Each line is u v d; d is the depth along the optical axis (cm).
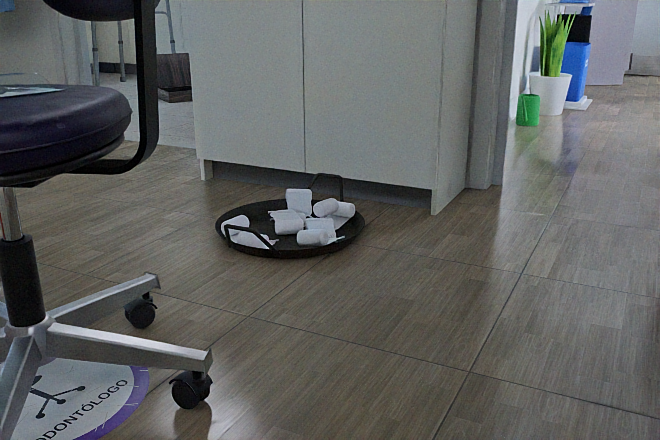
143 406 100.6
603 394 103.1
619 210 189.5
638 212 187.7
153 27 83.2
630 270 148.9
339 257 156.8
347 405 100.8
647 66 486.4
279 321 126.5
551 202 196.8
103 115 85.1
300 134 195.8
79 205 195.5
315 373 109.3
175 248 162.6
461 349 116.4
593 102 372.4
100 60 507.0
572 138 281.8
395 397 102.8
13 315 95.9
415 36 170.7
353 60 180.7
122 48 455.3
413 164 182.1
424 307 131.9
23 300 95.2
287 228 168.8
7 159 73.0
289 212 175.3
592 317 127.5
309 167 197.9
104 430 95.0
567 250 160.5
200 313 129.7
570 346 117.2
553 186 212.8
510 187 211.9
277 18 187.4
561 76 338.9
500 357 113.8
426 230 174.2
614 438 92.9
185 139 281.9
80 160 82.4
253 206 186.0
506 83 203.3
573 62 346.3
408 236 170.0
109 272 148.8
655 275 146.2
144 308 122.5
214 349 116.7
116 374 109.0
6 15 285.3
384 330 123.1
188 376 98.7
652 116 331.1
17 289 94.4
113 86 440.9
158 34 473.8
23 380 89.2
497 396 102.9
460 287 140.7
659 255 157.2
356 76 181.8
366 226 177.3
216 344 118.3
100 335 98.2
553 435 93.7
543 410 99.3
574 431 94.5
